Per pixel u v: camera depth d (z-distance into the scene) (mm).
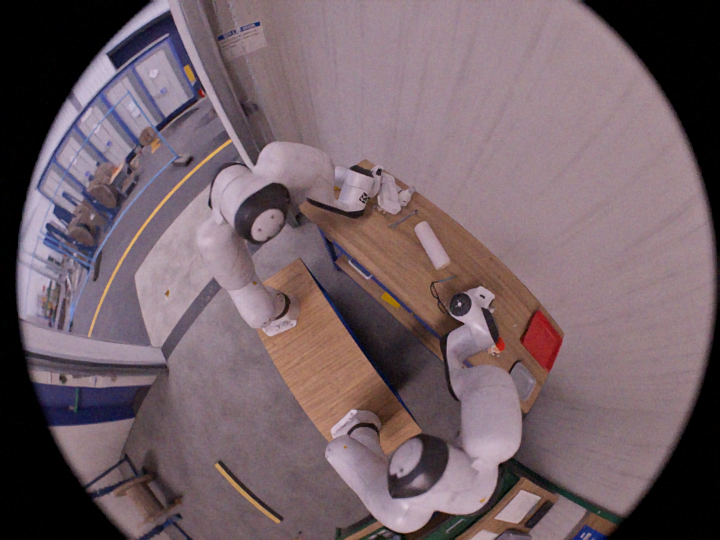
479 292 590
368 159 986
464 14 158
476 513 136
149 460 868
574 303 569
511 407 209
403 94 529
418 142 681
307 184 377
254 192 273
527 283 762
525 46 148
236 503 937
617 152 154
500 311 741
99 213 1603
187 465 1011
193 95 3393
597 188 270
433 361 1496
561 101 201
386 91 557
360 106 700
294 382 770
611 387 478
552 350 672
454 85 387
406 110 585
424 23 241
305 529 905
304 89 782
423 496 155
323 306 875
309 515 988
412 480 165
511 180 512
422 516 160
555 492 408
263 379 1427
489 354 687
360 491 259
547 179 401
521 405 609
